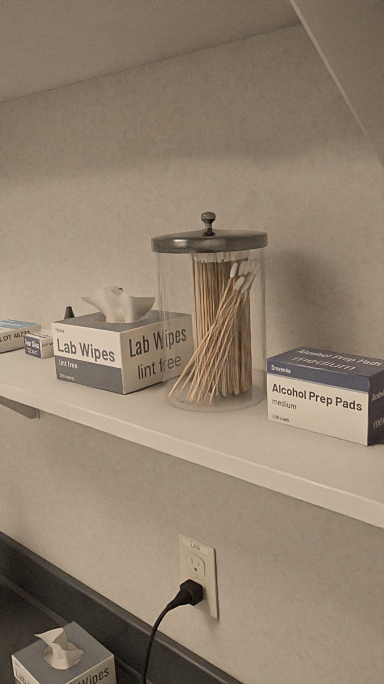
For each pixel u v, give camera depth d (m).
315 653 0.794
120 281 0.915
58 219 0.990
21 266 1.092
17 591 1.299
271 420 0.588
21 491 1.257
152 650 1.009
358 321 0.659
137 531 1.009
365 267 0.642
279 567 0.808
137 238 0.871
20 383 0.754
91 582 1.139
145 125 0.818
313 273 0.686
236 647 0.897
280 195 0.695
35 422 1.164
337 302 0.672
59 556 1.202
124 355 0.682
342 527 0.726
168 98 0.781
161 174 0.815
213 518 0.877
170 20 0.599
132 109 0.828
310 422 0.556
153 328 0.711
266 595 0.834
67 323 0.737
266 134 0.692
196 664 0.938
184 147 0.779
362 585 0.723
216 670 0.922
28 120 0.994
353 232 0.643
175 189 0.803
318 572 0.764
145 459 0.957
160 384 0.722
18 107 1.005
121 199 0.878
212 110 0.737
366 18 0.474
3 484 1.306
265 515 0.807
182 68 0.756
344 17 0.453
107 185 0.893
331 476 0.470
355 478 0.464
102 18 0.581
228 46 0.704
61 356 0.749
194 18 0.597
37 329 0.956
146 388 0.710
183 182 0.791
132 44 0.685
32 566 1.243
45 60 0.741
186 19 0.599
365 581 0.719
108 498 1.047
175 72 0.765
